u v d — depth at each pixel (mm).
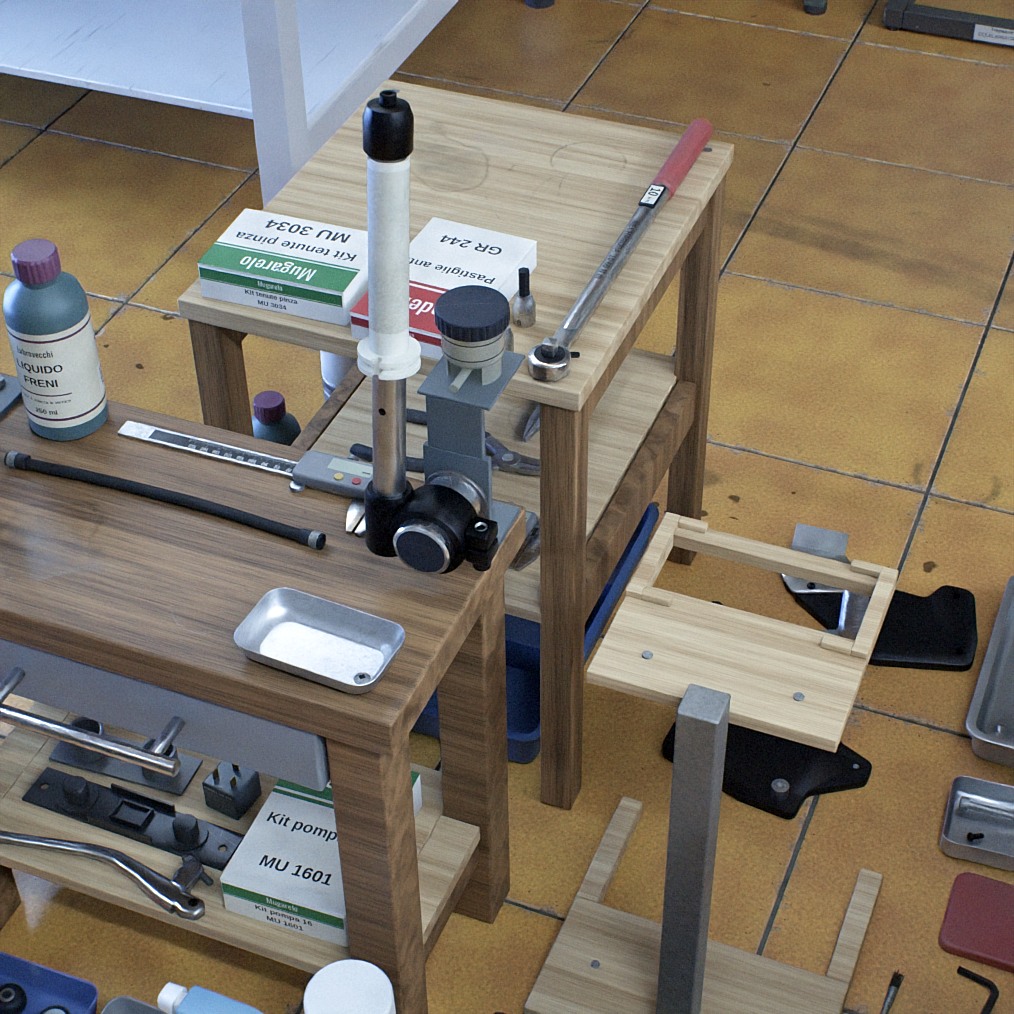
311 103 2197
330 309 1419
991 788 1669
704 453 1848
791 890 1605
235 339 1494
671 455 1738
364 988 1294
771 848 1640
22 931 1584
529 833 1657
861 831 1653
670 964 1419
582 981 1517
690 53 2781
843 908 1590
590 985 1514
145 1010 1493
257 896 1409
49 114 2667
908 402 2125
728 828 1658
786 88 2694
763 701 1268
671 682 1283
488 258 1451
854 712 1762
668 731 1747
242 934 1421
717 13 2880
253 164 2552
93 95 2708
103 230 2429
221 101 2204
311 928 1410
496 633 1380
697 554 1934
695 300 1707
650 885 1611
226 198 2487
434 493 1213
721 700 1245
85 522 1316
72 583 1268
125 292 2319
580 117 1667
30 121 2652
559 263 1487
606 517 1619
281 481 1348
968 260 2346
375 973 1303
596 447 1690
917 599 1864
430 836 1491
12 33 2346
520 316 1413
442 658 1227
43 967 1518
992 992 1517
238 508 1326
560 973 1523
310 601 1232
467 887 1560
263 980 1543
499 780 1488
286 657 1210
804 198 2464
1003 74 2717
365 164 1610
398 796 1255
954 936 1554
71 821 1508
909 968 1543
